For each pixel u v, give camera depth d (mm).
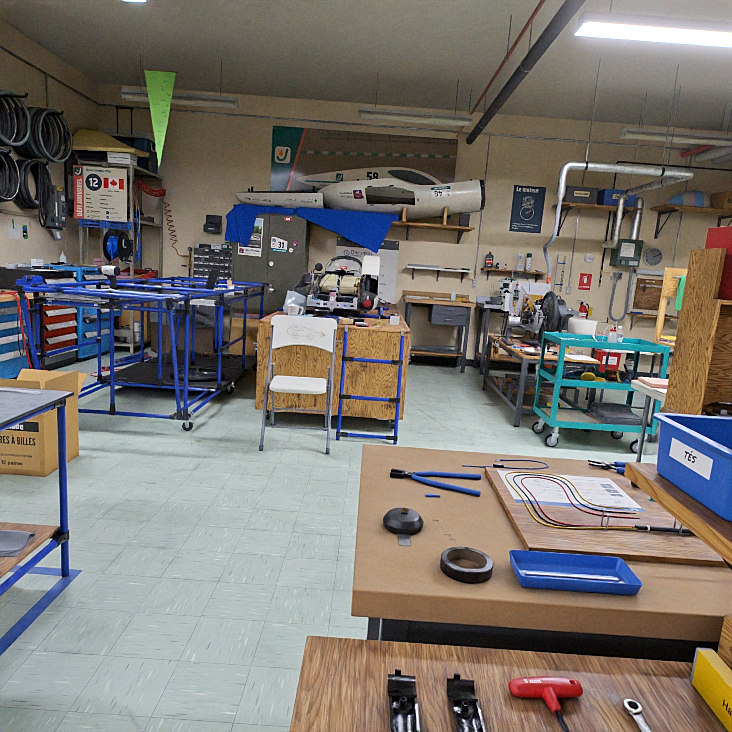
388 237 7566
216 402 4953
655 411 4264
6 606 1996
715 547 555
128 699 1626
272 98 7264
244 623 2001
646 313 7722
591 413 4668
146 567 2307
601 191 7193
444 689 719
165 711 1593
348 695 697
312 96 7125
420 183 7426
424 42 5169
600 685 748
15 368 5117
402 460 1414
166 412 4533
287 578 2303
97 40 5737
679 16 4313
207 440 3929
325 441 4101
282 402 4356
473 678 743
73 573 2225
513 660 783
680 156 7353
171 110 7271
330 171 7406
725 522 578
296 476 3396
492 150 7357
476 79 6050
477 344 7711
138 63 6355
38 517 2656
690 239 7541
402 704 679
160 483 3146
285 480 3322
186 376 3914
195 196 7490
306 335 4067
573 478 1340
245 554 2464
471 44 5134
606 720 688
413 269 7626
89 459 3420
